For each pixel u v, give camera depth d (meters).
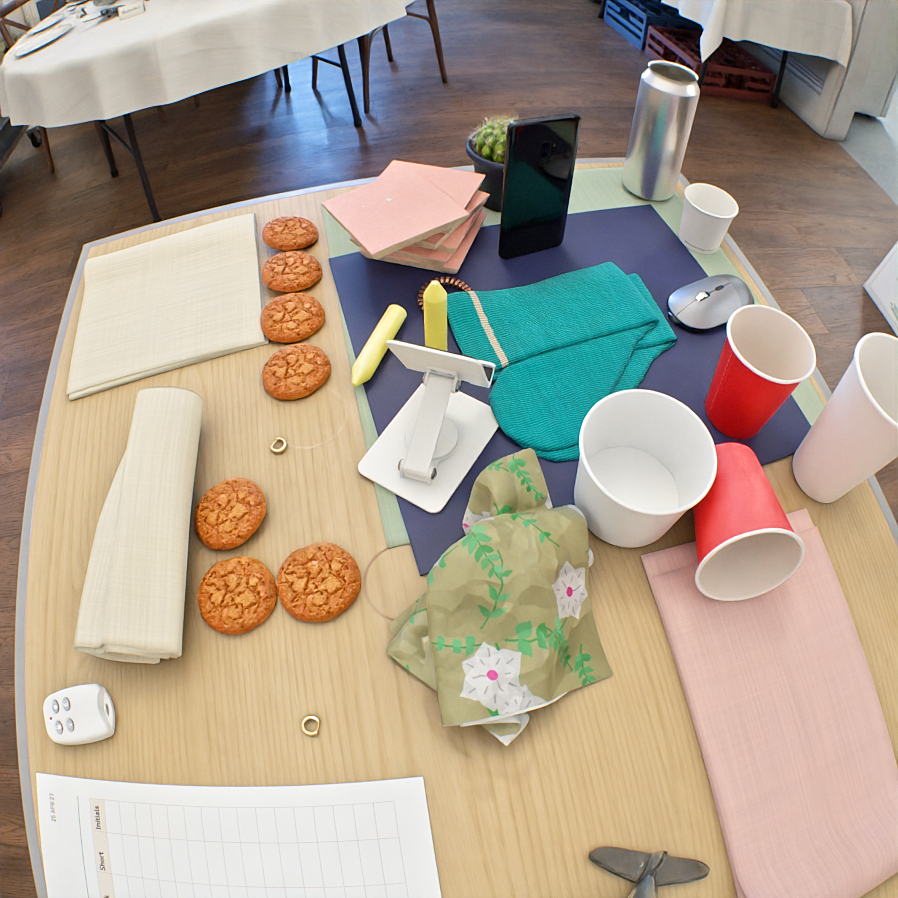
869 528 0.454
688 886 0.317
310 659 0.406
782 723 0.370
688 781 0.358
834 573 0.429
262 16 1.175
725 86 2.462
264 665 0.403
